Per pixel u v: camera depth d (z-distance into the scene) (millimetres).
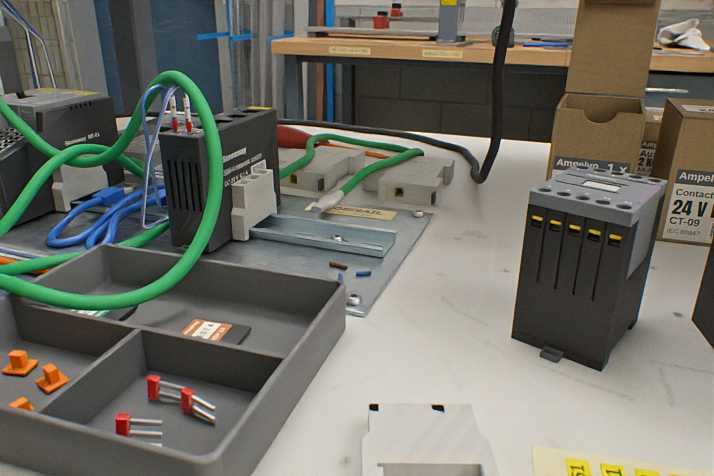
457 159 606
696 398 250
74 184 448
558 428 232
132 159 530
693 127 376
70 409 219
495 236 415
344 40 2085
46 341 278
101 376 233
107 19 3290
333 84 2749
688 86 1701
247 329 288
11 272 325
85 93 478
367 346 285
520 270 278
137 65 781
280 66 2660
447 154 625
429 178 485
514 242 406
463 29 2018
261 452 212
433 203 464
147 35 787
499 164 590
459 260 378
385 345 286
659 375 265
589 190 263
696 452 221
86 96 469
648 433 230
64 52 3241
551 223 263
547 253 266
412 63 1969
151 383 238
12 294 276
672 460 217
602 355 264
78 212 414
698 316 302
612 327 261
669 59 1662
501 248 396
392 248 387
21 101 440
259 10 2673
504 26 370
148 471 187
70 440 194
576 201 251
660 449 222
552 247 264
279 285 301
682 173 388
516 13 1942
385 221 433
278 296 304
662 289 342
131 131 374
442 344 287
